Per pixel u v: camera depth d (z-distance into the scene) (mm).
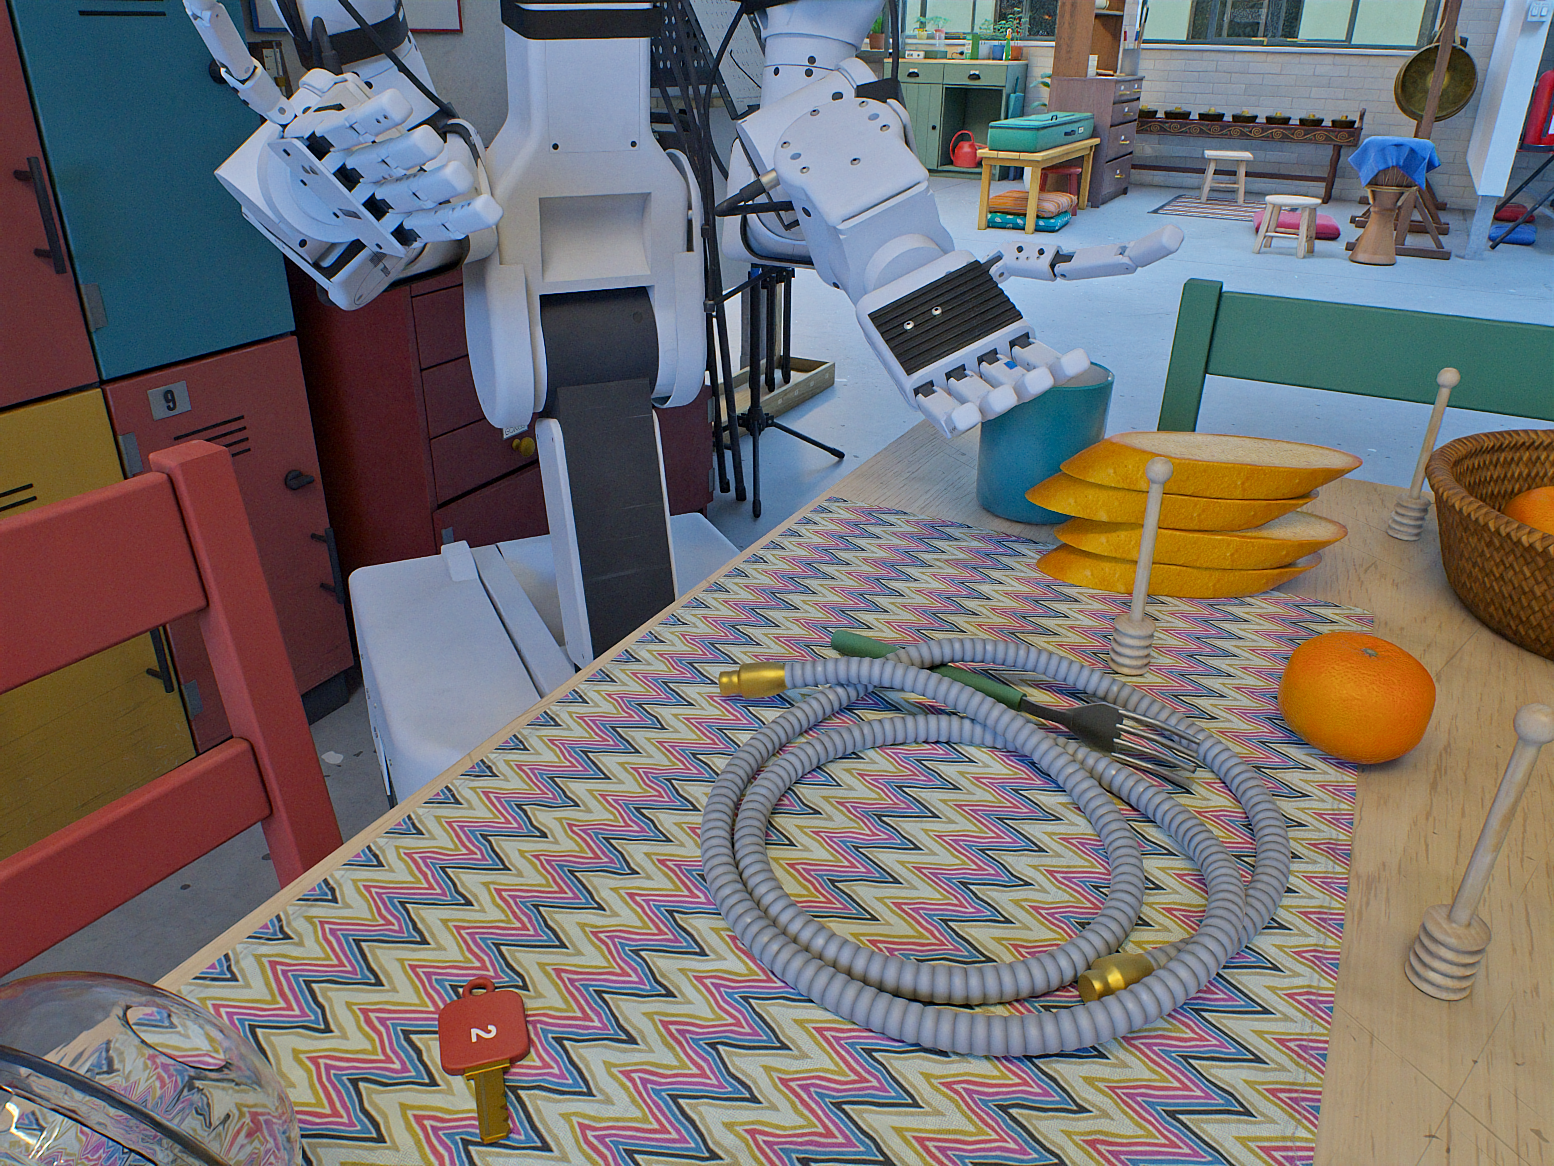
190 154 1397
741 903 389
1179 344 1011
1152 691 540
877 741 490
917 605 619
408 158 517
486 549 1553
